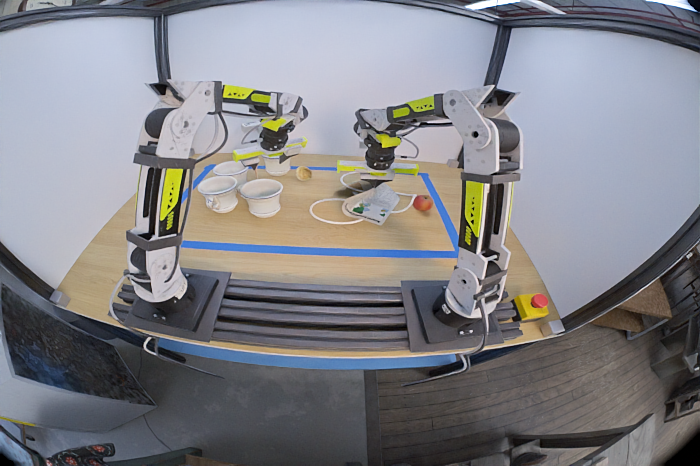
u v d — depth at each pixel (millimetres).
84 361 580
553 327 428
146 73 654
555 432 618
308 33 672
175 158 301
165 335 413
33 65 205
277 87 850
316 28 656
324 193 849
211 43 672
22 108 247
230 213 738
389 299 493
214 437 685
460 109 286
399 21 622
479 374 1029
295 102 501
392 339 426
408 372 1063
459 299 389
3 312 315
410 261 629
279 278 564
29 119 284
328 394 957
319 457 663
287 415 847
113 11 297
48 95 308
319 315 462
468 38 646
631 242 320
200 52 697
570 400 778
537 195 636
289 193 838
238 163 810
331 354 425
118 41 434
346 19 626
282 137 557
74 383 405
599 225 412
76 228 527
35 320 469
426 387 989
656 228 260
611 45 230
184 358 1001
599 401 698
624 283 298
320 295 492
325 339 421
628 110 281
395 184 927
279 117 481
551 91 504
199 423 735
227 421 775
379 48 719
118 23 376
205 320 415
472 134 288
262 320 459
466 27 609
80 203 537
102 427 479
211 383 933
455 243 690
